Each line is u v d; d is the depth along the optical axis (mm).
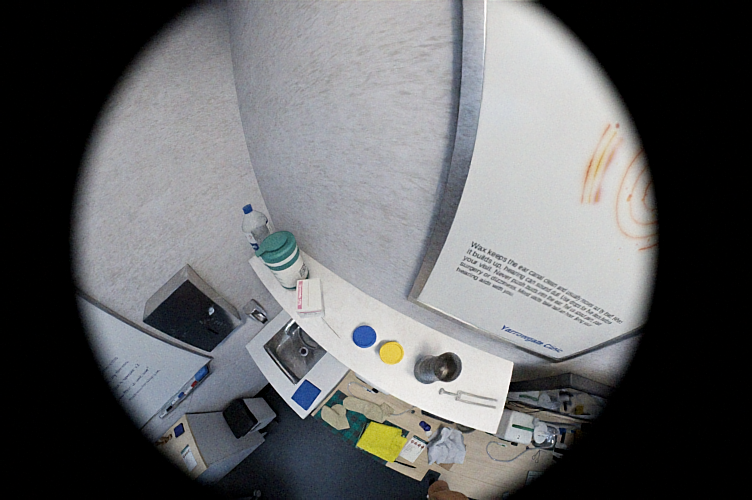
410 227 212
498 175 99
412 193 180
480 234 143
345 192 249
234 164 387
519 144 70
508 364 205
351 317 377
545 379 96
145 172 125
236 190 437
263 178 438
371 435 367
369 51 86
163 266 236
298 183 320
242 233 522
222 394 464
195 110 177
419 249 224
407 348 305
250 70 167
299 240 524
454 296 220
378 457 269
